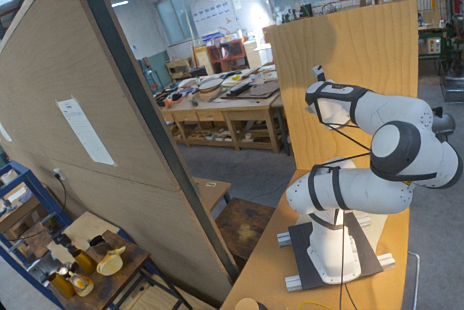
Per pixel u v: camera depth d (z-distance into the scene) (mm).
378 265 800
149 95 688
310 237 899
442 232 1580
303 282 839
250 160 3149
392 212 487
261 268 987
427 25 3344
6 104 1497
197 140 3811
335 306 774
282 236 1047
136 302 1453
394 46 861
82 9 521
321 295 821
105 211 1518
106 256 1042
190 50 8511
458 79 2650
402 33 822
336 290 819
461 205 1688
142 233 1334
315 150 1326
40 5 603
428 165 420
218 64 8196
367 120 596
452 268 1345
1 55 1027
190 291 1597
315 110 821
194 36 8256
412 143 409
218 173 3114
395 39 845
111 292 930
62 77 769
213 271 1078
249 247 1389
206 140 3704
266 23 6620
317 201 673
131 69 633
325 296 814
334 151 1267
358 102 622
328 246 821
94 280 1006
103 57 583
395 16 803
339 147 1238
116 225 1582
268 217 1539
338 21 915
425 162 418
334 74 1044
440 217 1682
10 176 2864
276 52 1123
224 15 7106
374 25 857
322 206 679
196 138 3827
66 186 1793
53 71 782
